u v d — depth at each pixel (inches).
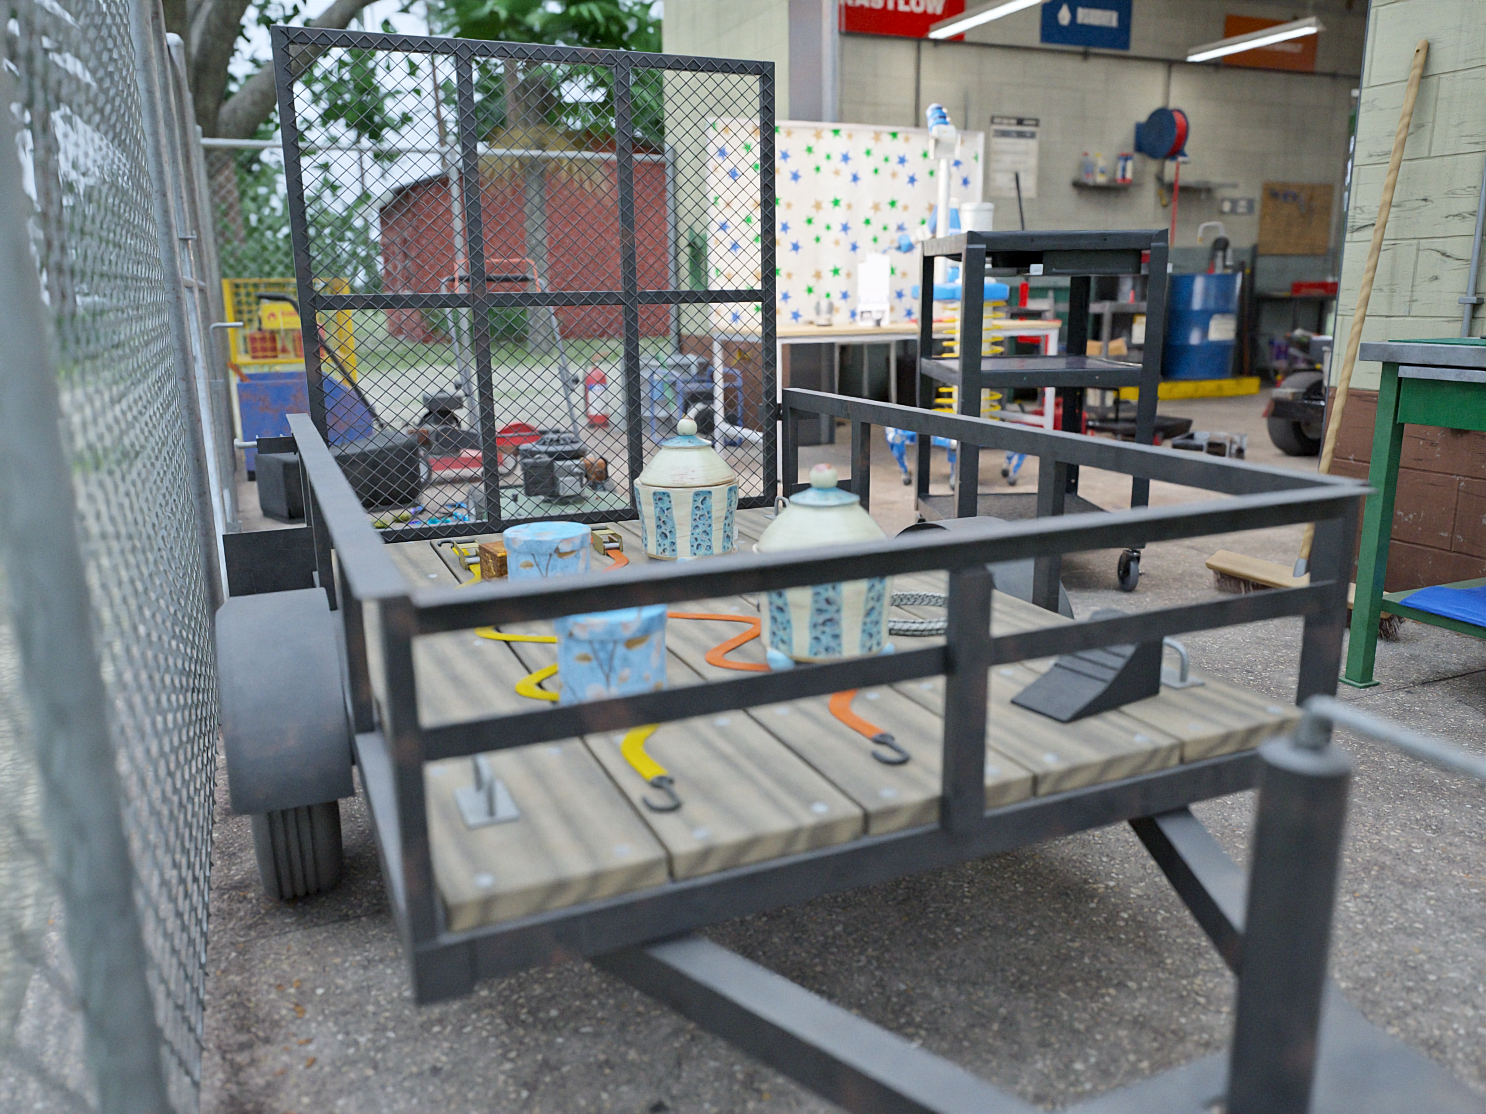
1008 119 346.20
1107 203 367.93
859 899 67.44
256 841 61.69
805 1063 36.89
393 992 59.06
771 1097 51.01
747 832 42.48
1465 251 113.02
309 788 59.41
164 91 128.94
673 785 46.60
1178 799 50.85
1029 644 45.42
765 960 61.44
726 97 272.74
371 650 64.83
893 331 215.52
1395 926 63.87
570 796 45.71
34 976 60.87
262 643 61.78
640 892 40.76
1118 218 370.97
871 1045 36.25
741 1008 38.56
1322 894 29.43
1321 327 414.56
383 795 48.94
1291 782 28.95
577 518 99.39
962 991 58.50
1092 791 48.59
